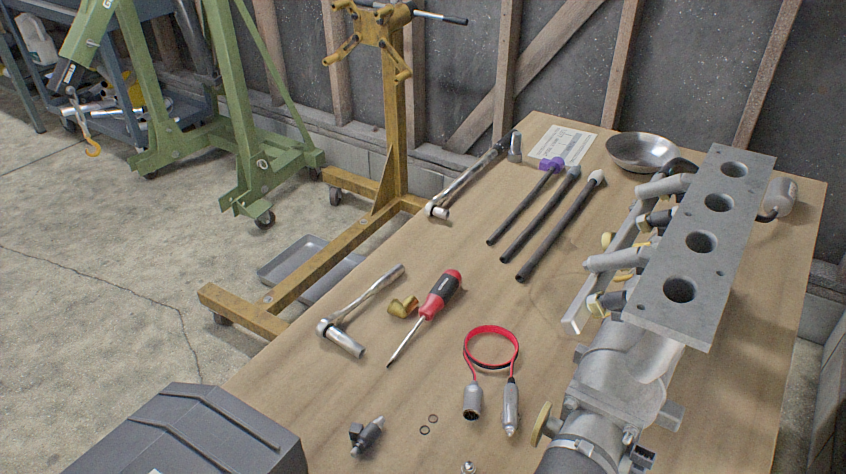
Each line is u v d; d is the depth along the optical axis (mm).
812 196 1159
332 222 2570
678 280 637
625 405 654
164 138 2711
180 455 544
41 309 2156
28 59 3011
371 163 2724
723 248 665
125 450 568
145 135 2935
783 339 863
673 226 699
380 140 2614
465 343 843
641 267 728
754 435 737
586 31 1946
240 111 2294
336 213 2624
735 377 808
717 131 1885
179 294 2211
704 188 764
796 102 1721
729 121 1849
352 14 1915
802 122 1739
